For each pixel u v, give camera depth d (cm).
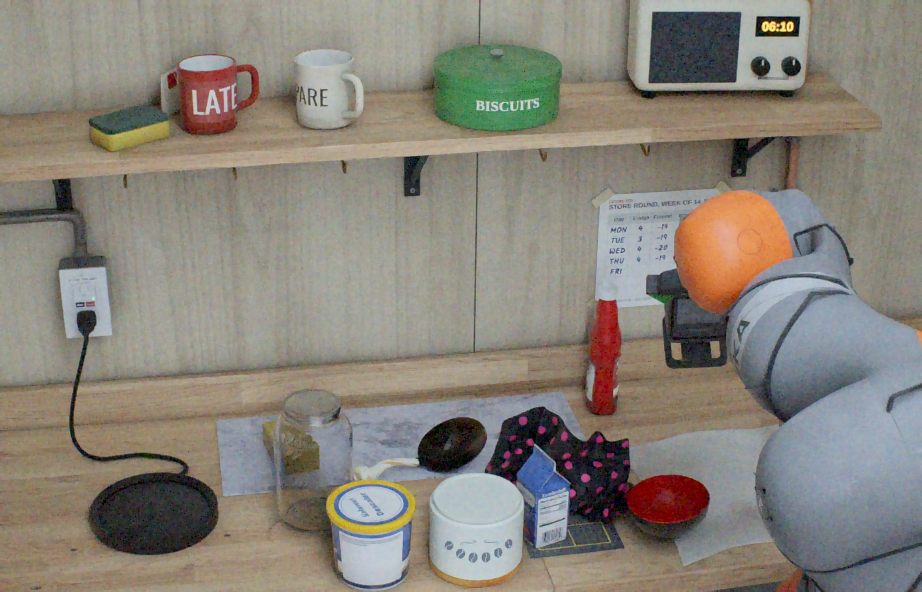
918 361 121.6
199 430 234.3
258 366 238.4
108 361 233.3
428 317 240.1
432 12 218.9
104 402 234.0
